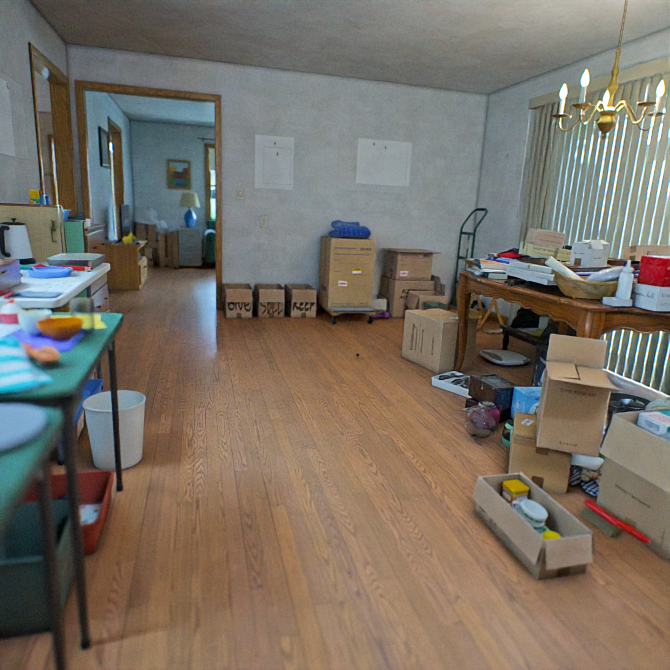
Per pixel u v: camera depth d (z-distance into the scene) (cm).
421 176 573.4
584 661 134.0
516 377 369.6
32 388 110.1
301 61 478.8
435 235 594.8
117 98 702.1
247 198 531.6
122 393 229.8
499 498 182.9
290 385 329.5
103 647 131.0
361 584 157.6
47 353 123.2
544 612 150.0
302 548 172.8
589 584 162.5
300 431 262.7
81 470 214.9
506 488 196.1
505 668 130.8
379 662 130.7
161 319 493.4
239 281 550.2
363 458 237.5
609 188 391.6
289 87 515.9
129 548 168.5
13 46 328.9
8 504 70.0
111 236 685.6
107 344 155.1
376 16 358.5
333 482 215.4
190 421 268.1
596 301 244.3
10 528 149.1
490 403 280.1
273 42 427.1
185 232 950.5
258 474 218.8
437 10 342.5
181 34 418.5
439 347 364.7
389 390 329.5
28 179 354.0
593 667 132.4
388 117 548.2
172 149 911.1
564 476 214.0
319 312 564.1
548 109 458.2
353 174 553.5
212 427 262.2
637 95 365.2
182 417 272.5
